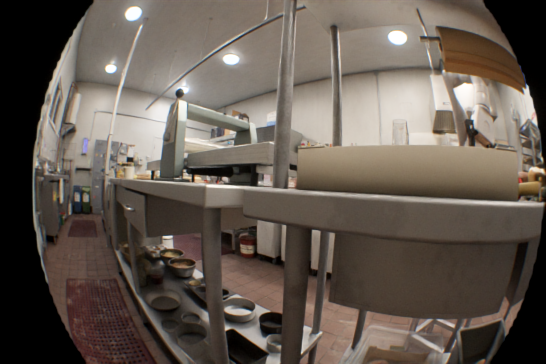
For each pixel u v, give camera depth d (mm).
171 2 1993
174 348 633
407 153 210
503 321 261
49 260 653
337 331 1271
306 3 414
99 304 869
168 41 3032
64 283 687
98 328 619
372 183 236
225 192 398
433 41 322
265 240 2696
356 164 249
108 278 1319
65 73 1234
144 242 1869
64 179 2045
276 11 2637
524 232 79
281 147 312
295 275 297
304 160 296
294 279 297
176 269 1314
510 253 157
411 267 283
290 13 314
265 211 275
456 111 728
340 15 445
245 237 2967
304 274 300
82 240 1843
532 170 189
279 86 317
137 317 1017
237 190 423
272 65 4417
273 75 4904
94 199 3629
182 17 2456
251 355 713
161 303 954
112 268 1555
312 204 236
